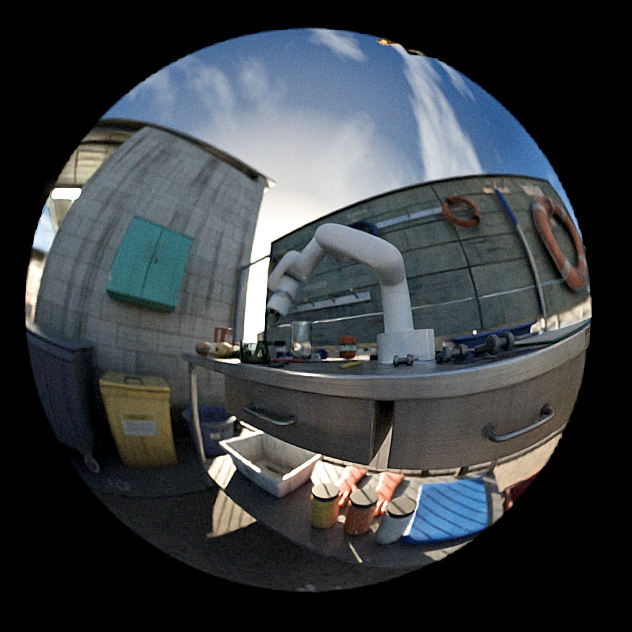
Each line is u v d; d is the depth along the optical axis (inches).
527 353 3.55
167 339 48.25
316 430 10.95
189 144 50.55
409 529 5.90
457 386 5.87
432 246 28.67
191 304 57.93
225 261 72.68
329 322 39.77
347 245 16.38
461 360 8.74
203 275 63.28
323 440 10.43
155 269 38.03
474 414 5.37
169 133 38.54
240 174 82.00
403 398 7.41
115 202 27.85
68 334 14.85
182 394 48.28
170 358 47.89
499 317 18.30
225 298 70.98
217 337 32.89
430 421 6.91
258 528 12.74
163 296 39.96
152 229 36.34
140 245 33.44
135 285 32.60
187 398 49.41
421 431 7.02
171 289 42.26
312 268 24.64
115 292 27.53
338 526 10.55
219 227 70.73
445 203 24.84
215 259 68.46
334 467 28.09
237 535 9.38
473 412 5.45
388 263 14.21
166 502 10.37
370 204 38.71
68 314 15.50
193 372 28.50
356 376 9.26
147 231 34.95
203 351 29.85
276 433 12.99
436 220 28.06
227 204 74.66
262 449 32.72
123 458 13.45
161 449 24.47
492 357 6.32
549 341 2.58
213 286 66.75
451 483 11.68
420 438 6.90
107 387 18.18
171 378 46.49
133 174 30.79
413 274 30.27
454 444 5.46
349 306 37.62
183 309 54.98
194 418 26.06
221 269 70.66
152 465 19.76
